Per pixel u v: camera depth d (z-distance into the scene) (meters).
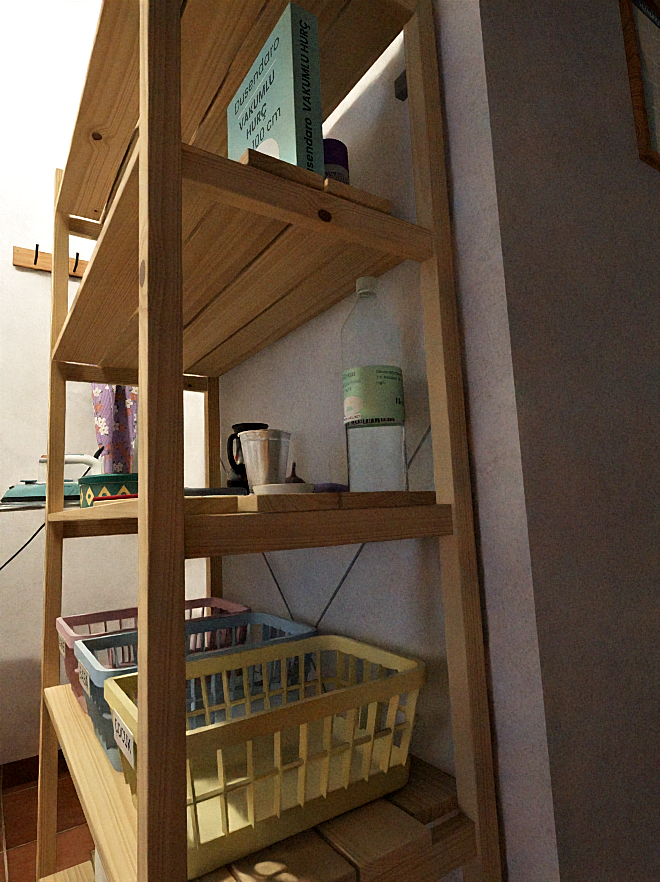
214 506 0.532
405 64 0.786
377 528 0.606
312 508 0.557
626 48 0.981
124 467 1.960
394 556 0.843
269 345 1.247
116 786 0.712
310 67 0.703
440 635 0.753
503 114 0.730
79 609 1.860
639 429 0.823
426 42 0.769
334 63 0.899
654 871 0.689
